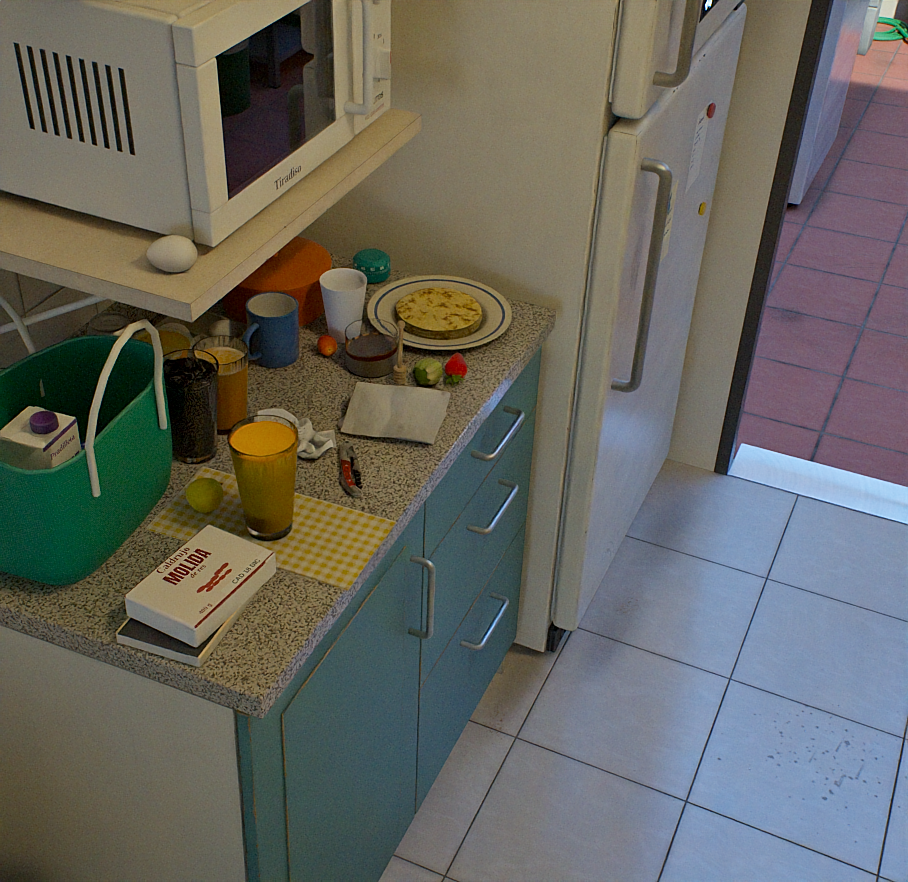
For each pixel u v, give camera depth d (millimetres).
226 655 1567
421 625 2086
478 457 2077
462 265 2338
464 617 2313
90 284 1530
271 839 1725
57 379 1751
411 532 1913
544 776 2572
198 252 1579
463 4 2076
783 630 2926
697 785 2571
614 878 2397
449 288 2266
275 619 1618
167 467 1747
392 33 2153
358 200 2356
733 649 2871
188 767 1650
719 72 2512
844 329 3981
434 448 1915
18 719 1751
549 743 2638
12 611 1622
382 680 1965
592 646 2860
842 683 2806
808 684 2798
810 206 4648
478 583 2335
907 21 6200
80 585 1657
